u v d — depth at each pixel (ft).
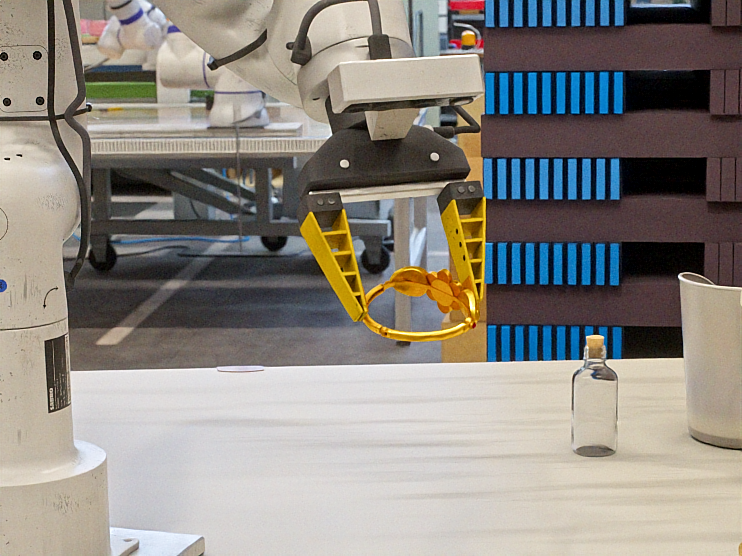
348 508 4.562
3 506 3.804
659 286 7.986
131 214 30.762
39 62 4.146
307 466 4.950
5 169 3.803
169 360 19.352
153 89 24.708
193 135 19.657
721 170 7.809
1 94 4.160
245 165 24.285
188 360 19.336
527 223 8.037
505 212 8.044
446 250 26.428
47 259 3.835
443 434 5.261
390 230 26.255
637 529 4.354
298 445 5.168
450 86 3.494
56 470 3.895
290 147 19.459
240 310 22.093
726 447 5.054
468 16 44.174
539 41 7.861
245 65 3.883
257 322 21.332
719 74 7.727
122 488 4.770
